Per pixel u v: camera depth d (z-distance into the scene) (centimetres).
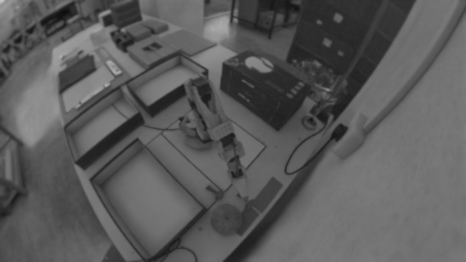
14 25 229.5
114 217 38.1
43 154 121.5
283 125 64.8
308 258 17.9
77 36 107.2
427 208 6.4
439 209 5.2
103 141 49.2
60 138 134.6
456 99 6.6
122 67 75.9
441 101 9.2
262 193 50.5
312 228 24.5
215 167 53.8
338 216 19.8
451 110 7.2
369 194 16.2
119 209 43.2
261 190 51.1
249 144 59.1
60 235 87.1
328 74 115.7
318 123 67.5
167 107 65.3
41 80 186.9
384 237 9.2
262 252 36.2
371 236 10.9
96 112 59.7
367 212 14.2
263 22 268.9
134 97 65.2
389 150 17.4
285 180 53.4
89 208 105.8
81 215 101.2
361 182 20.2
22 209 85.1
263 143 60.1
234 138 41.5
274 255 28.6
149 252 38.1
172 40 92.7
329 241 17.0
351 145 31.8
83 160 45.6
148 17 120.3
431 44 11.6
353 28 102.4
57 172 115.4
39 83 182.6
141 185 48.1
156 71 72.8
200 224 44.5
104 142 49.8
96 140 54.6
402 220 8.4
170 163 53.1
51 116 148.3
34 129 135.4
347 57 123.5
